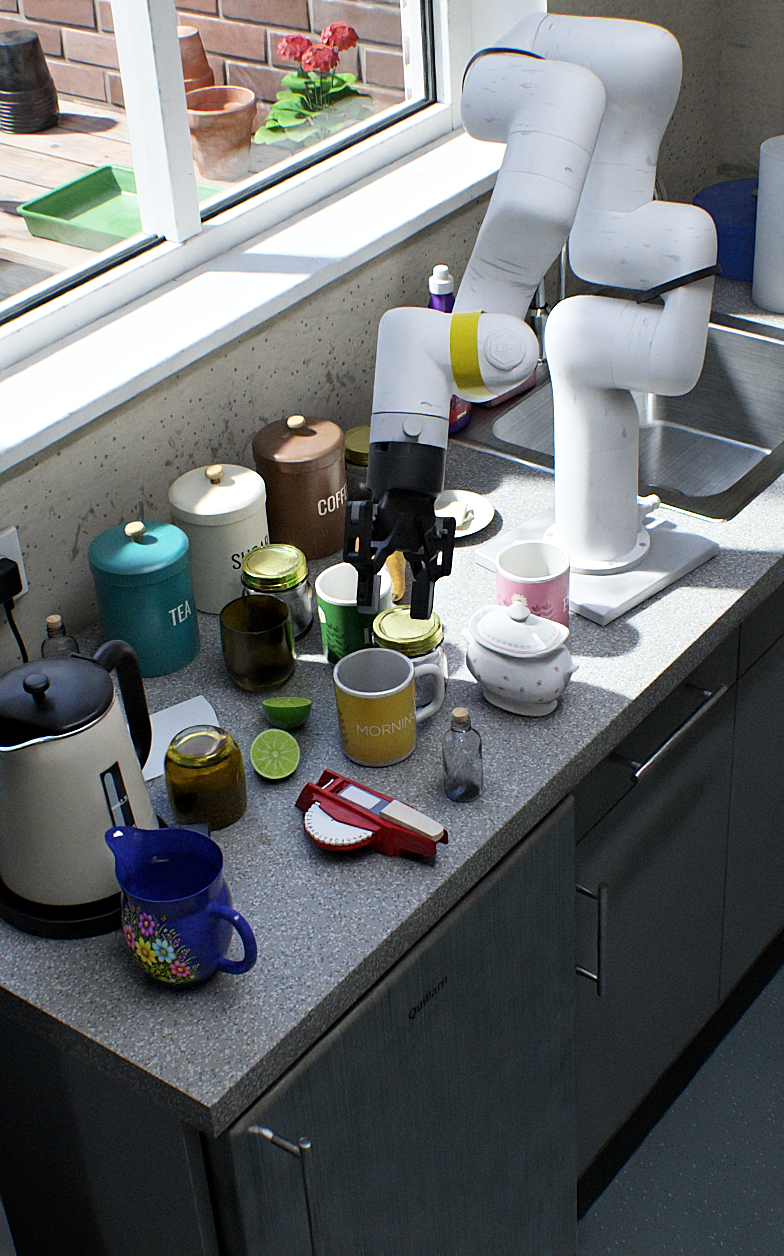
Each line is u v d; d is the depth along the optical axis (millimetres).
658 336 2001
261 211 2410
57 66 3947
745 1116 2684
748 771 2467
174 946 1635
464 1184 2046
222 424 2281
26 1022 1713
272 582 2069
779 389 2712
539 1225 2261
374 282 2440
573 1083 2207
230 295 2264
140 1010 1673
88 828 1708
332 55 3265
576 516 2160
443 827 1854
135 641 2063
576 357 2044
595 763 1980
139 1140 1690
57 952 1739
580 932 2188
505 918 1922
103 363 2131
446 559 1867
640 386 2040
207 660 2112
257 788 1920
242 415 2306
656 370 2012
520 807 1872
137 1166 1719
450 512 2315
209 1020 1658
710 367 2768
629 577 2172
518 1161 2147
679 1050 2587
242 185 2461
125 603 2036
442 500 2355
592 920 2205
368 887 1789
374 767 1938
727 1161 2621
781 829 2643
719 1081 2740
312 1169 1662
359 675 1956
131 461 2169
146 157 2271
